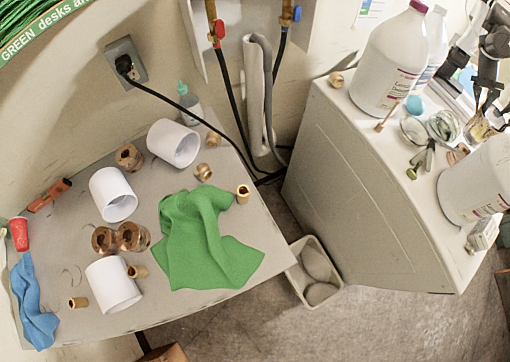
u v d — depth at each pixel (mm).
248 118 690
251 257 412
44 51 220
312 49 589
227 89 533
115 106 435
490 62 203
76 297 326
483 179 224
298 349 954
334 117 516
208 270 400
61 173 478
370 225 550
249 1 367
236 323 1049
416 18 240
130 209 458
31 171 392
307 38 449
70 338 295
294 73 659
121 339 775
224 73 479
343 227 725
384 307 1022
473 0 528
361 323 994
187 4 260
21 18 76
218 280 390
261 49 435
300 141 776
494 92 215
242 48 481
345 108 474
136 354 792
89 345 548
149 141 453
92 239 376
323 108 543
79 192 487
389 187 422
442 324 868
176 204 387
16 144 304
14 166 336
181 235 402
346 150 531
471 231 308
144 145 549
